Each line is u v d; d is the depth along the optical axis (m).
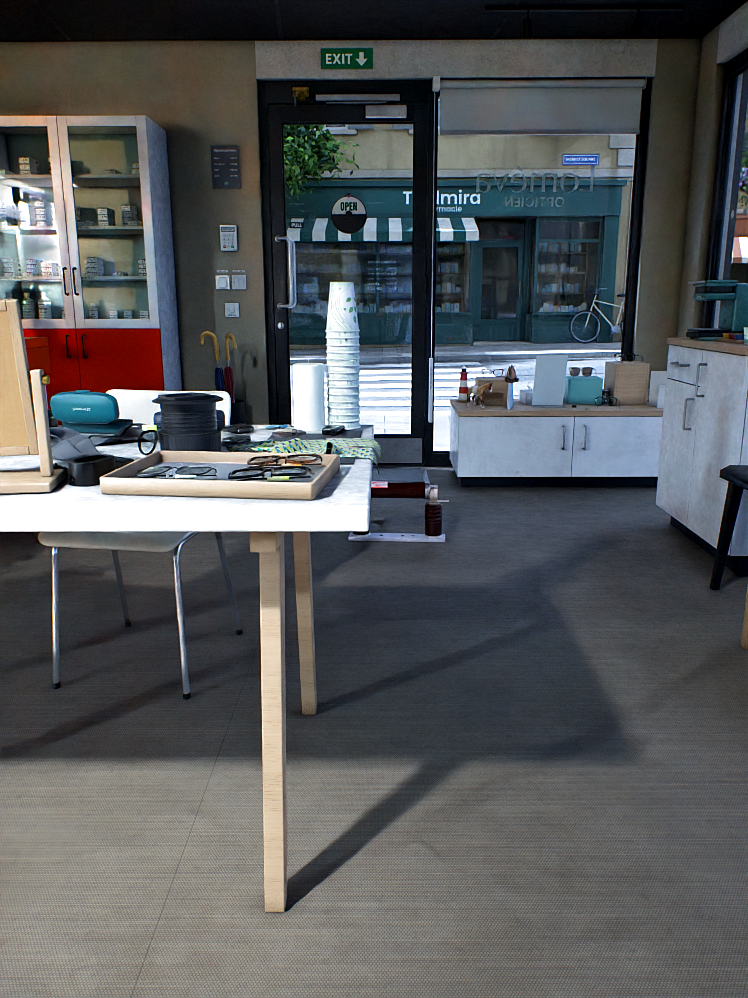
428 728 1.975
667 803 1.678
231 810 1.659
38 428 1.259
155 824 1.615
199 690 2.172
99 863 1.503
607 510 4.026
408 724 1.994
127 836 1.579
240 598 2.846
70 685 2.203
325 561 3.249
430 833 1.585
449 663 2.330
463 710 2.062
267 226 4.772
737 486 2.795
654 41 4.478
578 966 1.267
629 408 4.463
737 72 4.159
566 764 1.820
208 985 1.234
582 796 1.702
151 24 4.230
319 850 1.537
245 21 4.189
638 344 4.883
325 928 1.346
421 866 1.493
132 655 2.389
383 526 3.752
